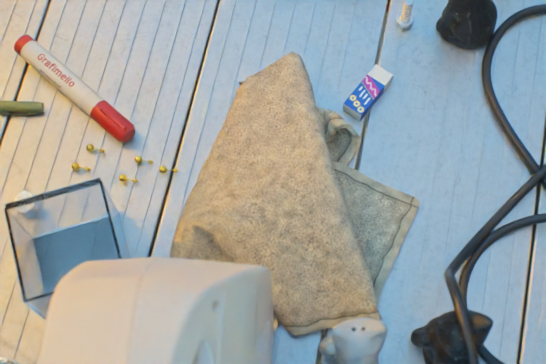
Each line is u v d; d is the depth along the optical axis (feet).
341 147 2.560
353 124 2.606
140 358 1.509
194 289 1.609
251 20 2.735
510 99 2.624
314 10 2.743
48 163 2.581
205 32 2.724
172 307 1.567
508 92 2.633
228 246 2.323
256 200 2.333
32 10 2.758
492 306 2.409
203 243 2.365
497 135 2.585
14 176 2.569
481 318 2.023
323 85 2.652
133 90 2.659
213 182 2.423
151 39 2.714
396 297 2.418
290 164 2.386
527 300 2.417
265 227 2.318
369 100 2.583
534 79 2.642
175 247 2.366
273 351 2.377
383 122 2.602
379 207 2.496
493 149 2.570
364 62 2.677
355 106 2.577
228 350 1.641
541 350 2.361
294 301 2.337
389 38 2.704
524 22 2.710
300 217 2.327
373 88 2.596
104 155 2.586
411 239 2.479
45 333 1.547
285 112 2.463
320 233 2.327
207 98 2.640
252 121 2.475
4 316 2.423
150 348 1.519
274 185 2.355
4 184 2.560
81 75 2.675
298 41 2.706
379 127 2.597
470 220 2.496
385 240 2.460
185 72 2.672
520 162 2.554
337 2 2.752
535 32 2.702
